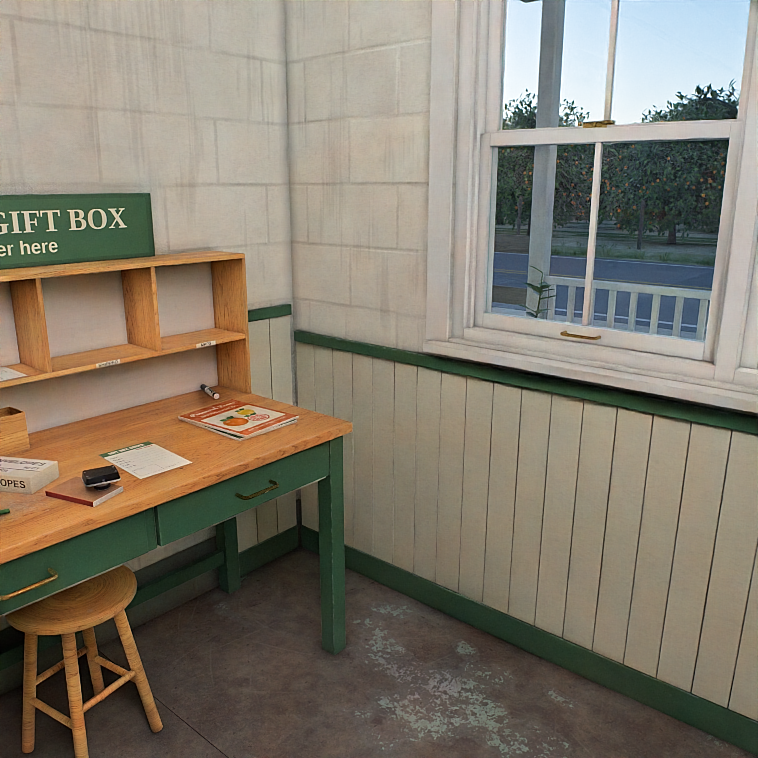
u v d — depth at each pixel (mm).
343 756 1770
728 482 1674
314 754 1776
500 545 2166
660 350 1791
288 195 2472
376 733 1847
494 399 2070
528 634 2158
